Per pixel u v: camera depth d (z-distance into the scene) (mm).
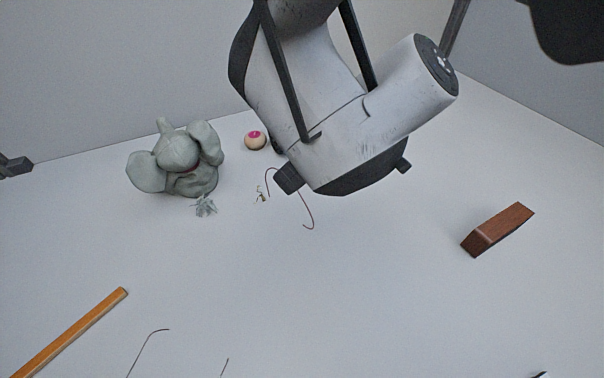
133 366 415
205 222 628
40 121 718
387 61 236
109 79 717
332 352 443
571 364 424
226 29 750
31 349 457
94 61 676
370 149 206
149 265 557
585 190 665
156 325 478
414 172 722
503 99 961
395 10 926
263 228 612
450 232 593
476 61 1035
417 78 213
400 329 464
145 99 789
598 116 764
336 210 642
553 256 548
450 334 457
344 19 211
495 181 693
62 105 713
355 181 216
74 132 772
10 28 576
